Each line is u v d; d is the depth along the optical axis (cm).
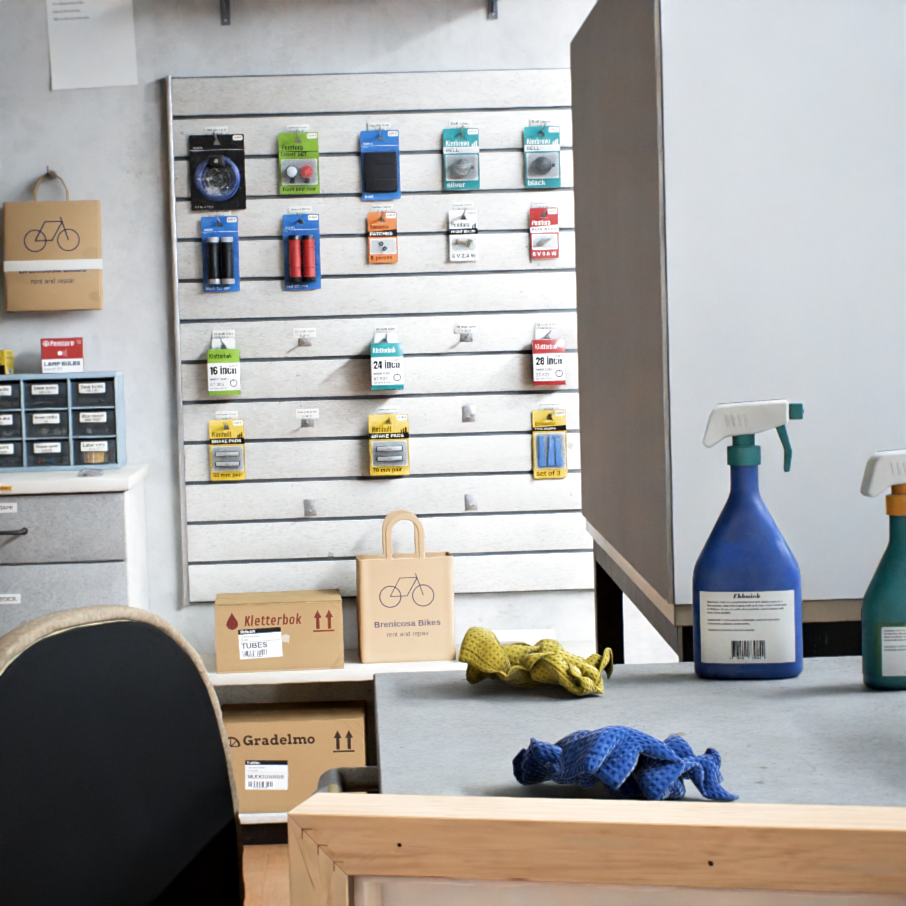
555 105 563.2
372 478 567.6
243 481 566.3
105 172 562.5
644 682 221.6
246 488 565.5
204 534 565.7
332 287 563.5
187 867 214.9
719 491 249.3
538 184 563.1
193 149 559.1
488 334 565.8
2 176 561.5
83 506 518.3
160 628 208.6
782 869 97.4
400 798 105.3
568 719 202.5
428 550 568.3
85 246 558.4
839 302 248.4
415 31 563.7
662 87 246.6
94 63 560.6
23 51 560.0
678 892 102.9
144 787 208.9
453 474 568.4
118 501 518.5
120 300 564.5
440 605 546.4
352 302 563.9
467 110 563.3
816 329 248.5
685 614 250.6
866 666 213.9
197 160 559.3
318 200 562.1
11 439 547.1
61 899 202.0
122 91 561.6
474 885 101.9
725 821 98.6
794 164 247.4
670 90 246.6
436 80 561.6
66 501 518.1
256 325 563.3
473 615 572.7
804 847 97.1
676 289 247.9
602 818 99.9
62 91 560.9
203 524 566.5
